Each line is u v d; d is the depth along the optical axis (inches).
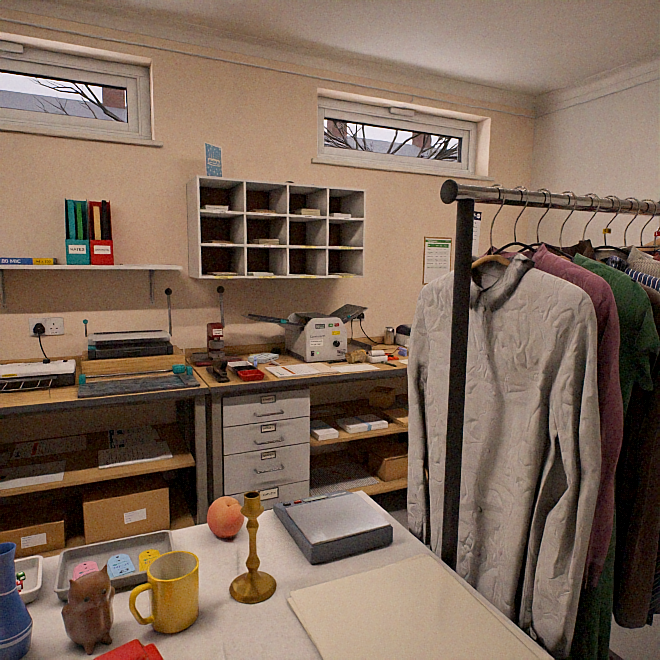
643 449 33.94
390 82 118.97
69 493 100.11
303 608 32.99
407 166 130.11
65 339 96.24
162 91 97.99
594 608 35.71
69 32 89.68
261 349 112.43
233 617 32.49
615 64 113.36
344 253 116.59
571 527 32.03
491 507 38.42
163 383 81.41
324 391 122.20
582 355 30.53
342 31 98.68
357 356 101.23
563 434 31.31
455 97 127.64
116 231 97.66
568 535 32.05
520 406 36.13
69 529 86.74
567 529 31.93
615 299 33.41
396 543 41.24
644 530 35.08
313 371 92.62
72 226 86.39
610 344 30.58
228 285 108.59
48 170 91.47
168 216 101.45
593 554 33.25
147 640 30.44
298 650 29.81
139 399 77.05
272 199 107.49
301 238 114.32
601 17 91.81
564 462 31.29
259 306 112.24
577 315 30.45
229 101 103.71
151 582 30.63
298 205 112.98
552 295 31.98
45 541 79.80
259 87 105.99
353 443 120.87
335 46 105.64
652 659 69.08
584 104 125.65
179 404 104.19
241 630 31.36
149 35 95.57
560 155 132.79
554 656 34.58
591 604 35.88
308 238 113.11
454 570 39.13
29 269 92.19
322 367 96.16
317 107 117.49
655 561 35.60
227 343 110.15
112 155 95.66
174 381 82.83
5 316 91.51
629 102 115.18
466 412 40.56
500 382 37.38
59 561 36.44
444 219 131.05
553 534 32.44
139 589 30.16
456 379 36.95
